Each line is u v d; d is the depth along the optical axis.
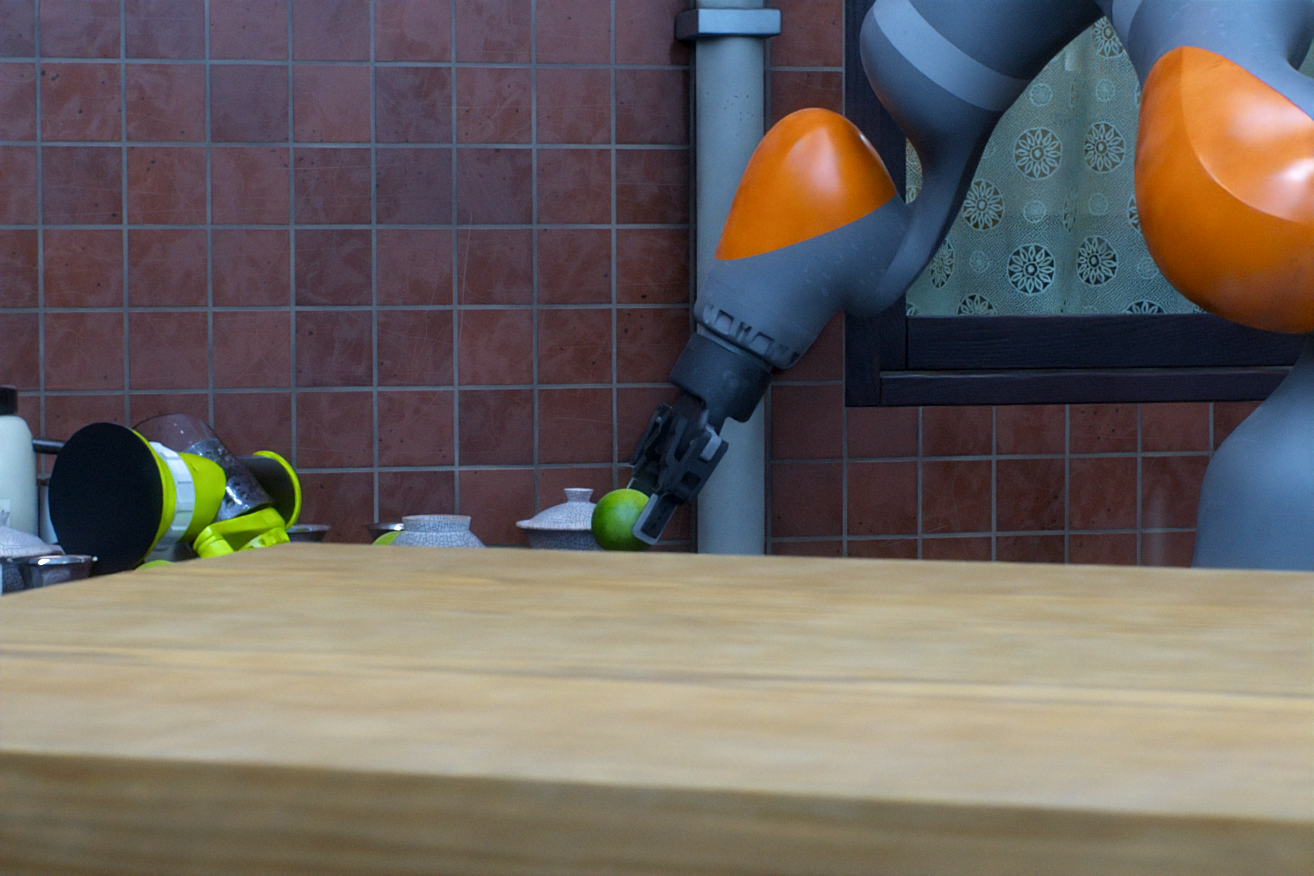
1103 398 3.162
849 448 3.086
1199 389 3.187
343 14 2.947
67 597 1.055
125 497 2.665
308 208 2.948
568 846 0.685
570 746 0.727
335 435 2.964
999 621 0.973
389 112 2.962
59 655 0.900
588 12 3.003
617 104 3.014
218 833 0.713
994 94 2.511
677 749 0.722
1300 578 1.099
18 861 0.731
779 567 1.147
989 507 3.124
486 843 0.691
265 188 2.938
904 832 0.659
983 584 1.084
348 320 2.962
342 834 0.703
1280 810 0.639
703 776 0.684
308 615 0.998
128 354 2.915
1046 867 0.649
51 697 0.813
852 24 3.081
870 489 3.093
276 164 2.939
